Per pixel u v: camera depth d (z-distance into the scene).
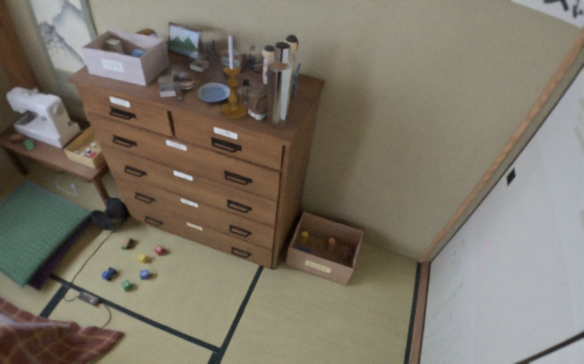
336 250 2.009
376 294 1.861
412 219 1.789
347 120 1.469
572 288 0.770
